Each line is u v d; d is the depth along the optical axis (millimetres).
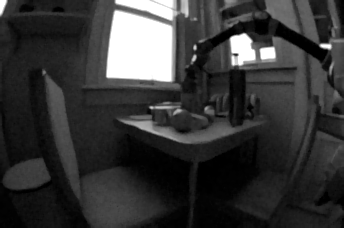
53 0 441
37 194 291
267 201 439
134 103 944
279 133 925
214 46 619
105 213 359
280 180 571
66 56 611
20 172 289
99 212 358
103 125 831
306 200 703
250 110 615
